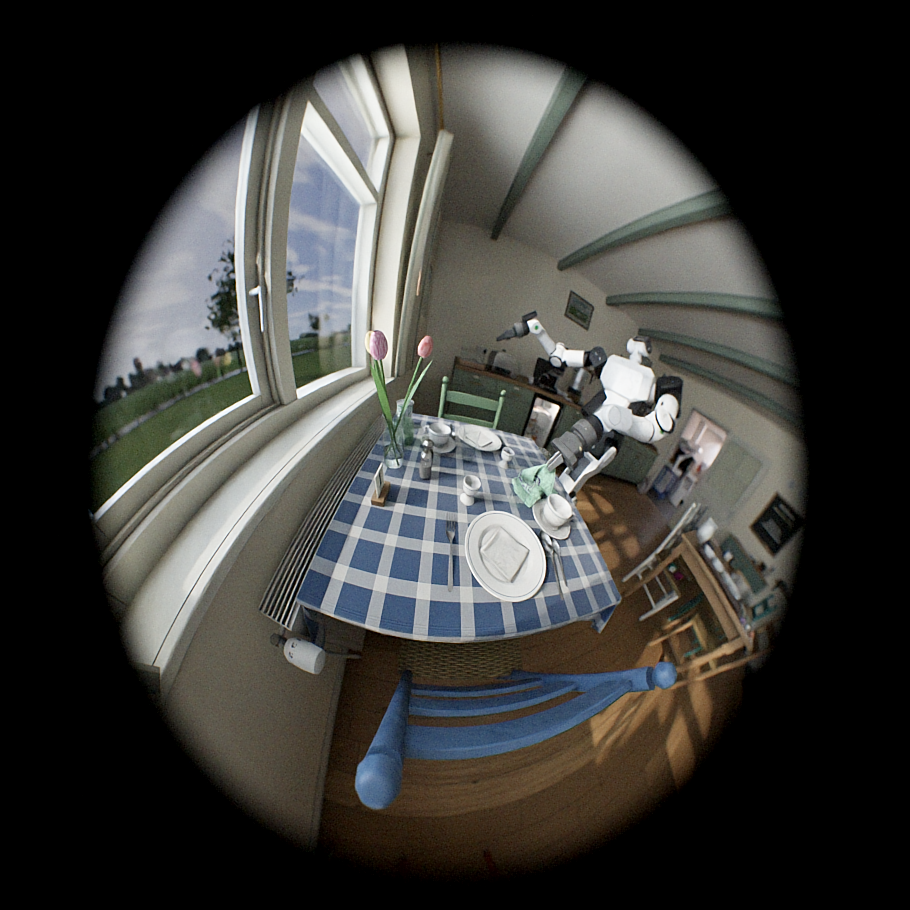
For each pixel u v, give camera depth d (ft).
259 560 0.672
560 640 2.366
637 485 8.845
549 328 6.024
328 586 0.767
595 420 1.272
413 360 3.657
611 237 1.790
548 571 1.104
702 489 3.681
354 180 0.777
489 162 1.362
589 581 1.037
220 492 0.577
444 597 0.899
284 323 0.942
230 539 0.451
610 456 2.158
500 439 2.677
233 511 0.552
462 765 0.885
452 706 0.509
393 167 0.979
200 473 0.441
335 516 1.122
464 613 0.843
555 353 2.827
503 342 6.590
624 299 3.733
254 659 0.425
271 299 0.713
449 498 1.529
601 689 0.336
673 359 4.399
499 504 1.584
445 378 2.776
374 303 2.407
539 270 4.705
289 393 1.256
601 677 0.419
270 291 0.673
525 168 1.174
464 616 0.829
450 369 7.335
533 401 6.210
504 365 5.818
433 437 1.975
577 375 6.210
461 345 6.750
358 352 2.722
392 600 0.825
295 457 1.023
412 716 1.375
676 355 3.987
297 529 1.101
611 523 5.288
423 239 1.814
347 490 1.449
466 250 4.552
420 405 8.271
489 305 5.773
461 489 1.647
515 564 1.107
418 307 2.875
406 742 0.223
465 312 5.982
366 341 1.152
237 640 0.360
